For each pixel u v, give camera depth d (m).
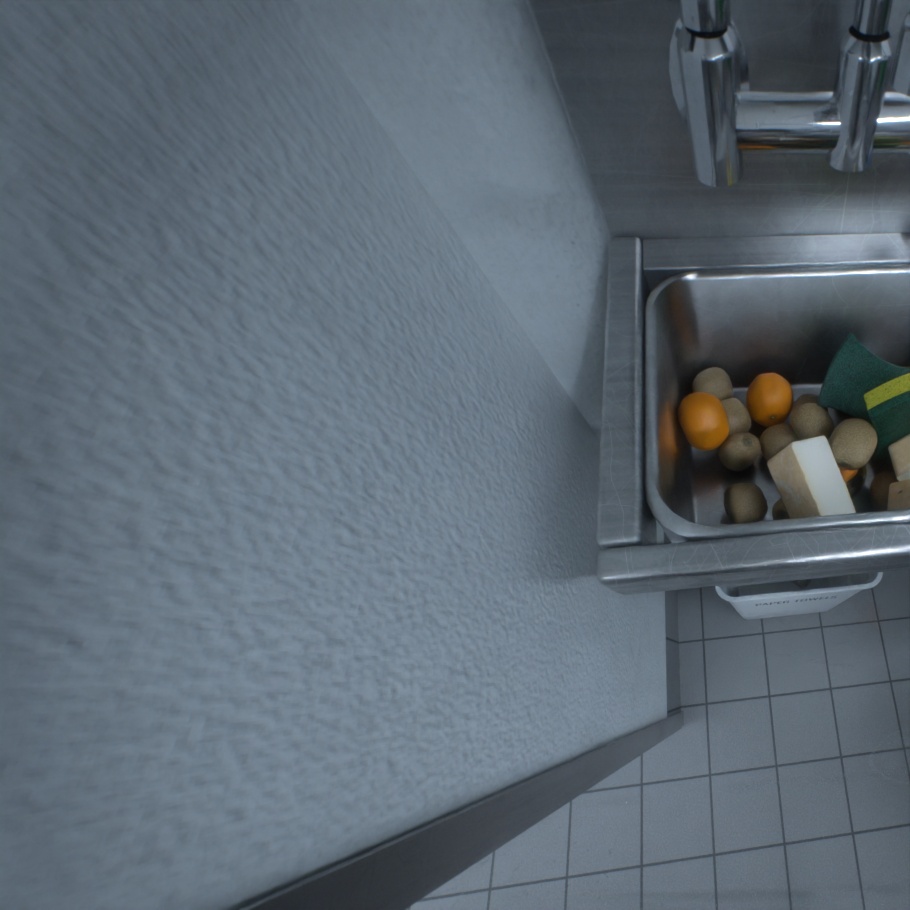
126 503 0.137
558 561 0.440
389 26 0.223
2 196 0.119
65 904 0.118
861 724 1.004
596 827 0.903
